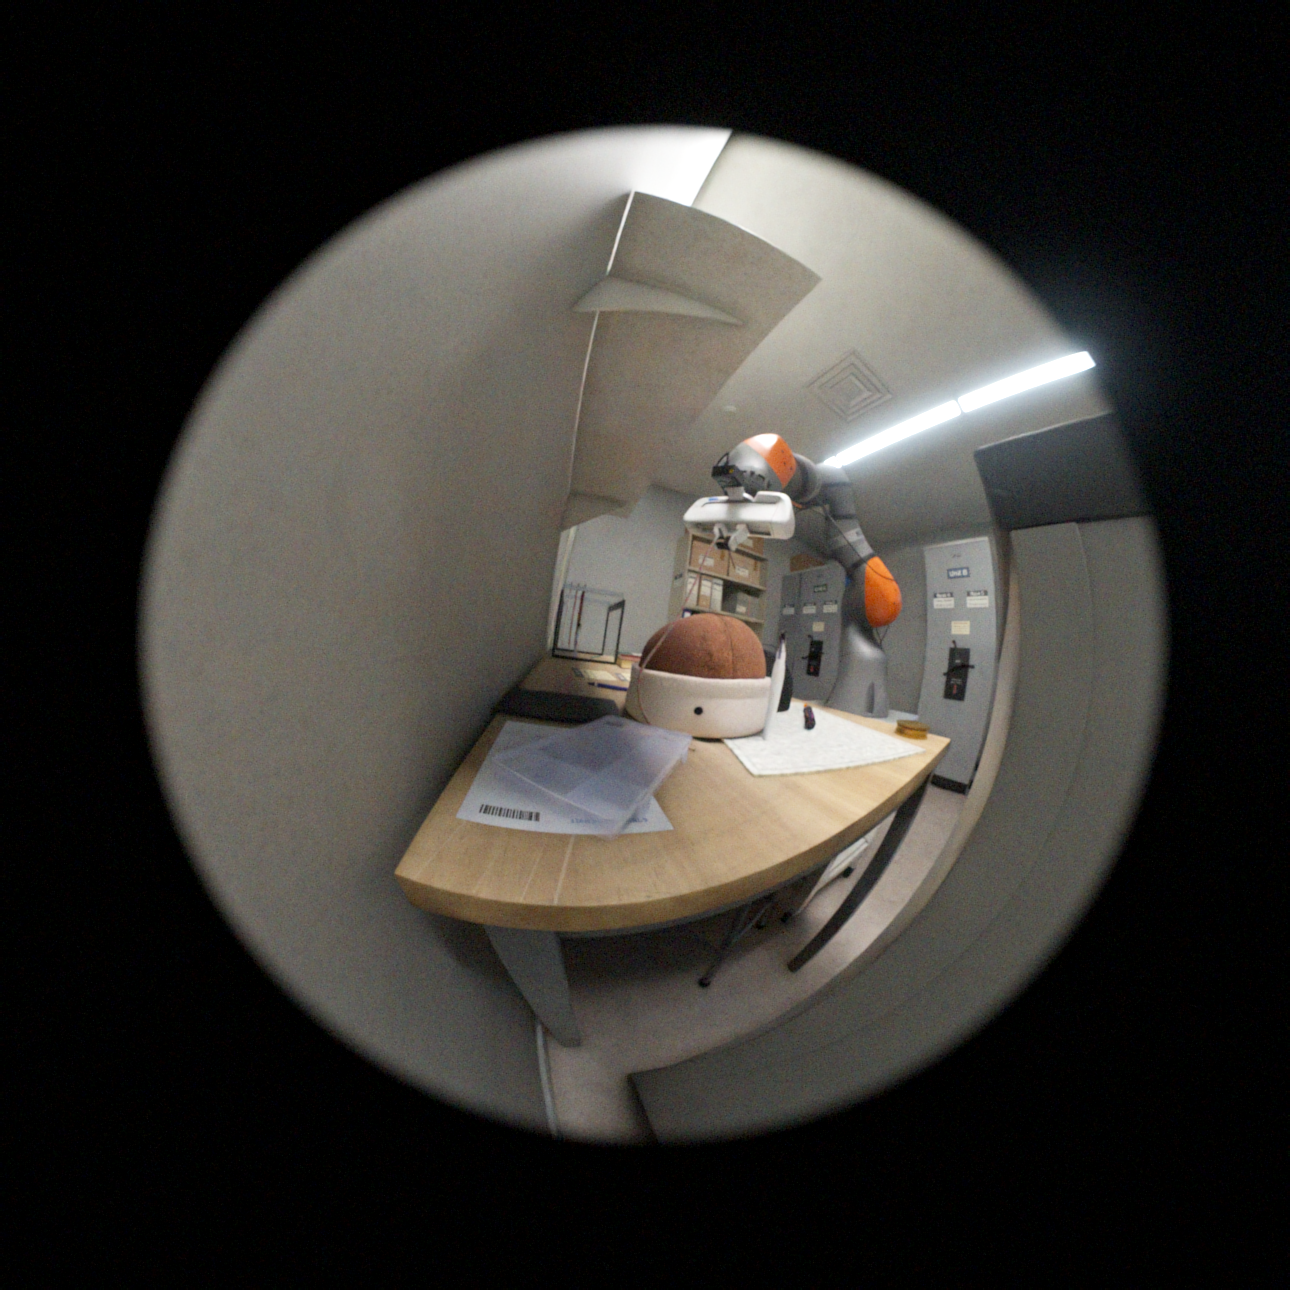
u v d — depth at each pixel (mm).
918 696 2080
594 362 286
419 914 52
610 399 388
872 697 599
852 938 287
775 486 416
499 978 91
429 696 130
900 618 2471
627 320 196
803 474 506
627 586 2811
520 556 363
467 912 51
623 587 2799
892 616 584
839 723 405
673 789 186
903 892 376
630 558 2811
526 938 66
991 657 848
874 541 2795
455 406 76
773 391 1183
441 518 113
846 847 159
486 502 175
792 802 164
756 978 250
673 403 390
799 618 3063
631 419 451
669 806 160
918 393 608
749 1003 174
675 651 341
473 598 201
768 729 306
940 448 881
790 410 1313
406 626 99
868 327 402
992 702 1125
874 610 617
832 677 2459
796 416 1352
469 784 130
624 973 288
